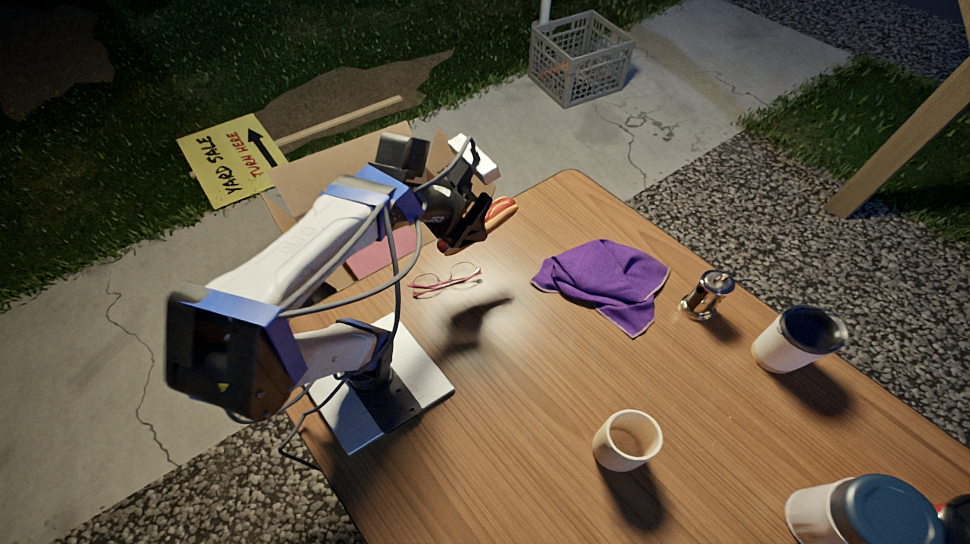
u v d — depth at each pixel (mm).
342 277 1795
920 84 2314
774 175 2032
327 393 779
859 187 1764
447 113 2331
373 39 2725
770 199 1957
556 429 749
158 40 2785
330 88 2472
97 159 2216
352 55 2639
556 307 873
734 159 2094
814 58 2497
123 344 1667
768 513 674
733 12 2775
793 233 1855
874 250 1798
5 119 2405
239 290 415
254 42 2743
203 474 1415
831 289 1708
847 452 716
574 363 810
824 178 2014
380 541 668
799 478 698
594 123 2257
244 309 392
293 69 2580
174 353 418
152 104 2441
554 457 725
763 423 744
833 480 695
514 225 985
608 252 890
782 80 2400
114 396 1560
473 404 775
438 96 2409
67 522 1352
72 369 1619
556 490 699
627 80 2438
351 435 739
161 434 1486
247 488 1387
